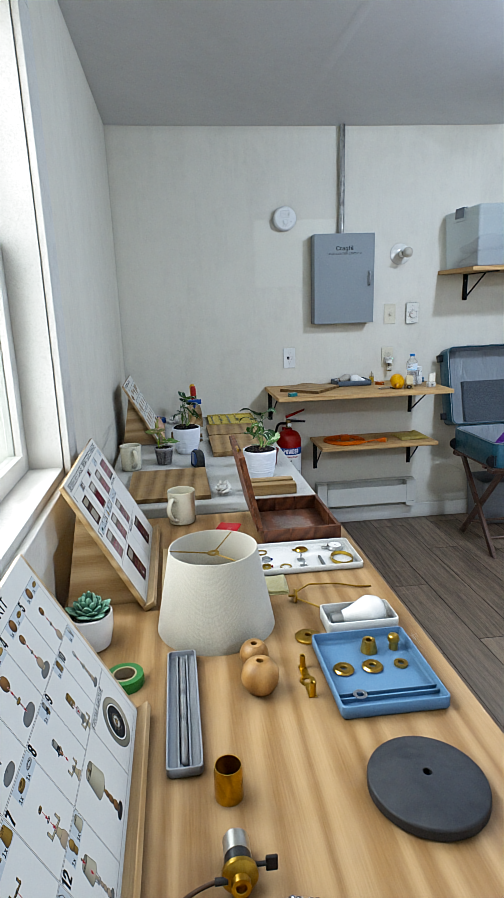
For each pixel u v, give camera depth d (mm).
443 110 2972
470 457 3181
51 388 1371
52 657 745
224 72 2384
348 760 801
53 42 1688
